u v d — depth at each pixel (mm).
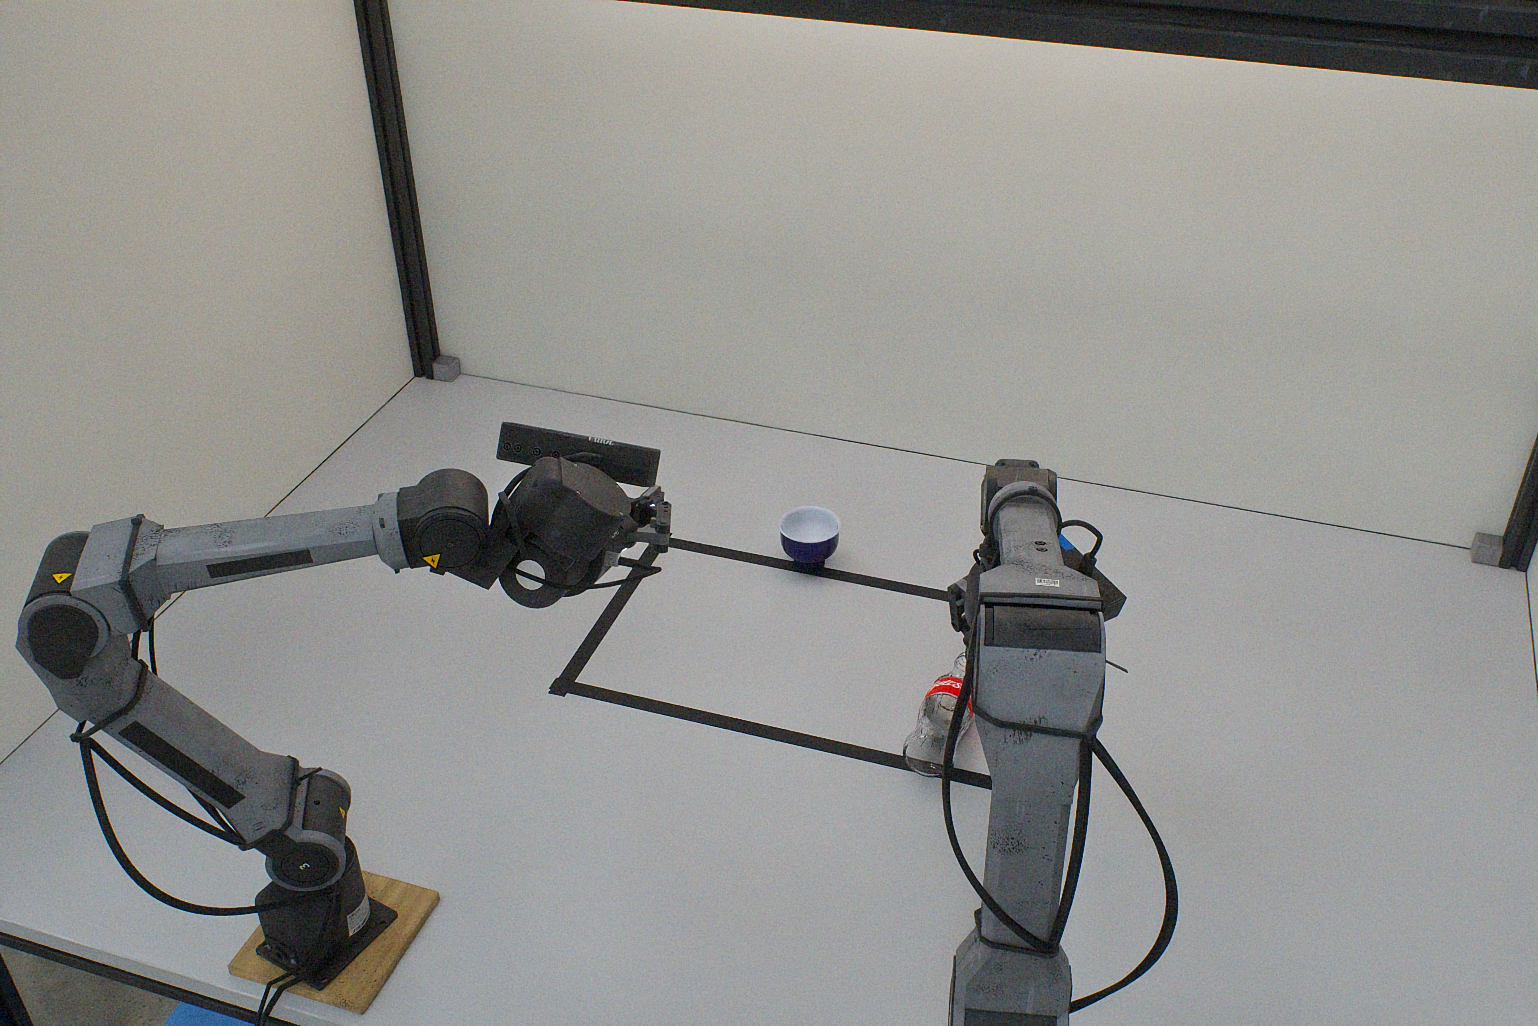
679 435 2013
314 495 1903
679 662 1636
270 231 1774
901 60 1693
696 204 1879
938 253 1808
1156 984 1289
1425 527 1798
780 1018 1264
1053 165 1702
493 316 2078
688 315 1973
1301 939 1327
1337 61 596
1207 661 1631
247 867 1403
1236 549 1797
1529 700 1577
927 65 1686
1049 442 1901
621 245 1947
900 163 1761
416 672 1625
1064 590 1033
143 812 1460
